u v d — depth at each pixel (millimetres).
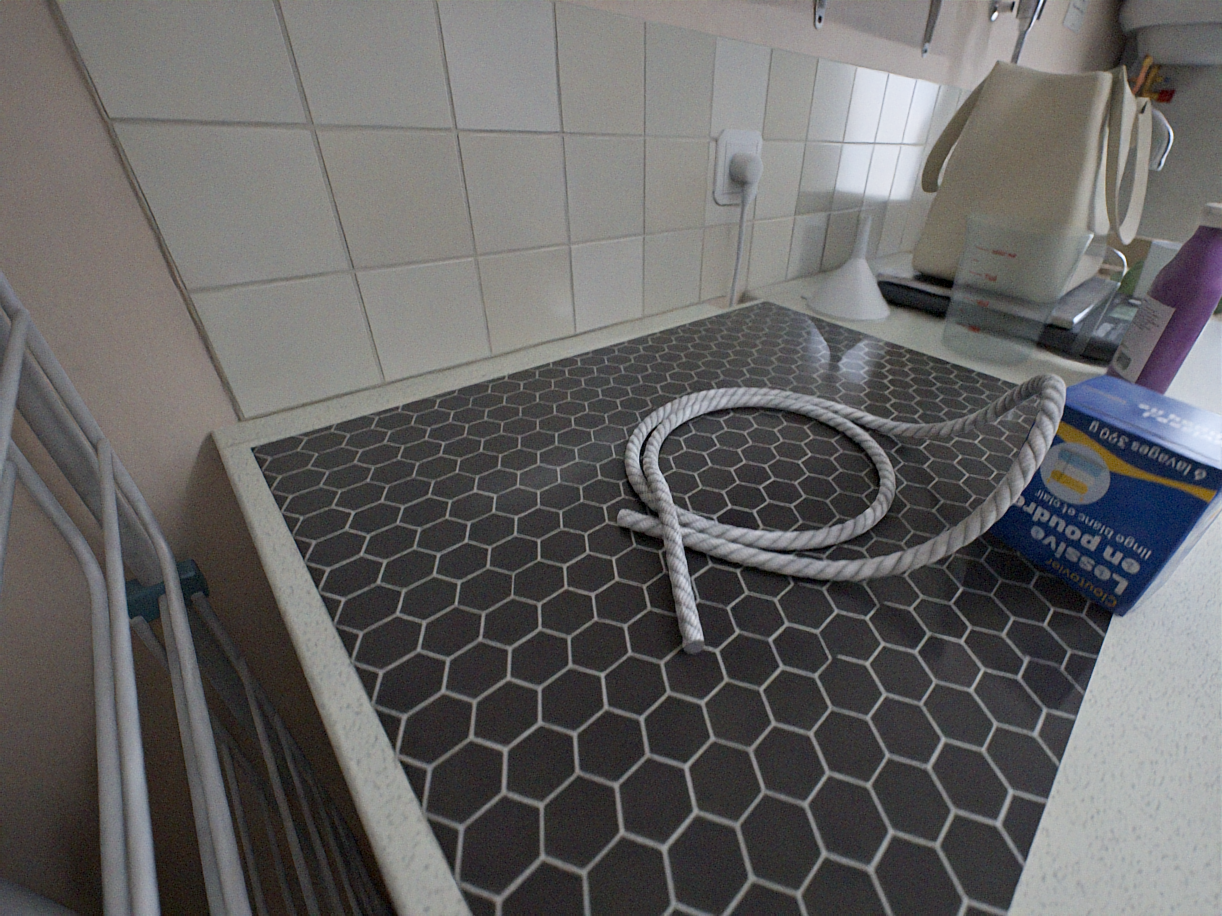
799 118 710
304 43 341
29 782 398
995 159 638
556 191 504
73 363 328
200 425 385
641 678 239
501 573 287
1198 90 1570
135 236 325
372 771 200
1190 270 470
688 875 178
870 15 736
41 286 306
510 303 517
